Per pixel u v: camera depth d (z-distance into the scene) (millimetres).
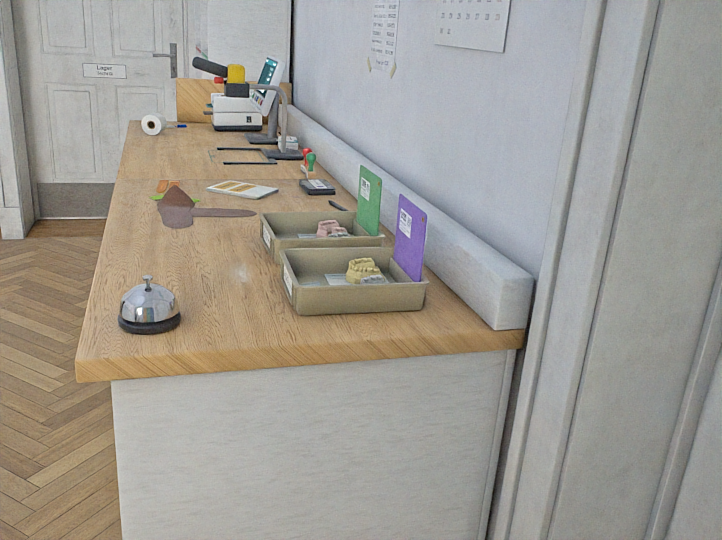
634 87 778
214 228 1380
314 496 1028
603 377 918
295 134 2411
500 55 1102
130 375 861
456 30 1250
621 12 787
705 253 890
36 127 4051
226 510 992
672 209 848
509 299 986
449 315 1043
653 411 970
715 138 827
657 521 1042
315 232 1377
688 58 775
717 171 846
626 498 1022
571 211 898
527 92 1025
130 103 4156
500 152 1114
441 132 1344
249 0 2621
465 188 1248
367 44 1795
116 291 1042
